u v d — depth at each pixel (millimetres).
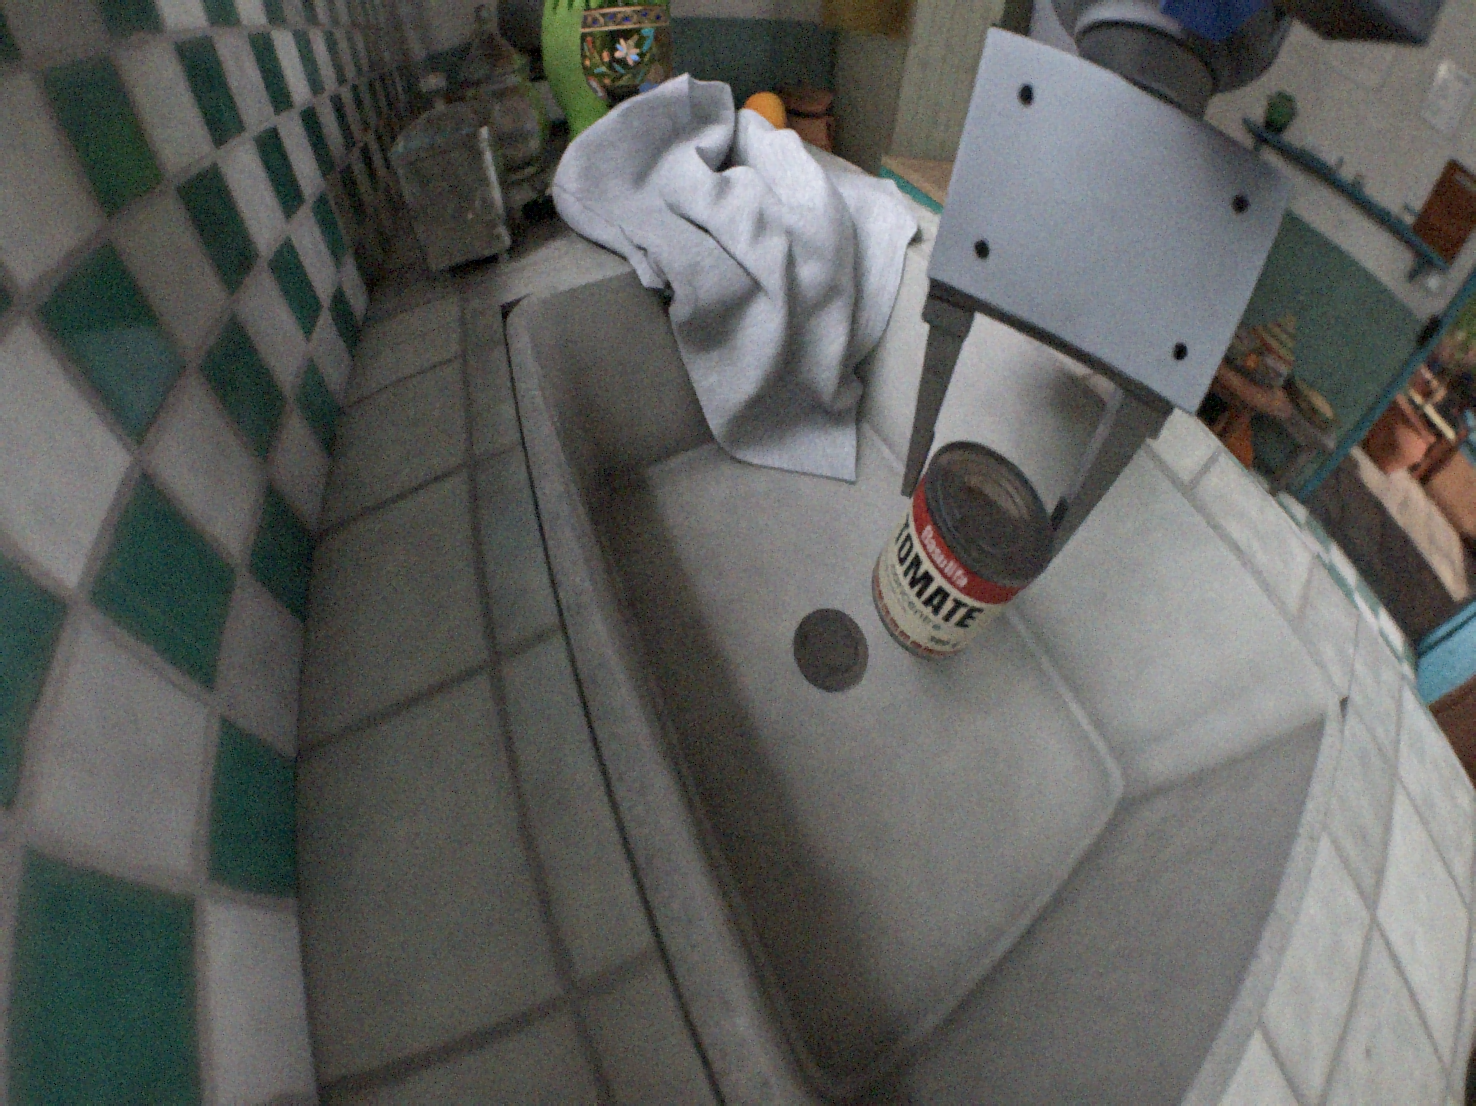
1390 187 779
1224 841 149
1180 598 227
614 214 356
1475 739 424
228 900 74
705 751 302
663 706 318
